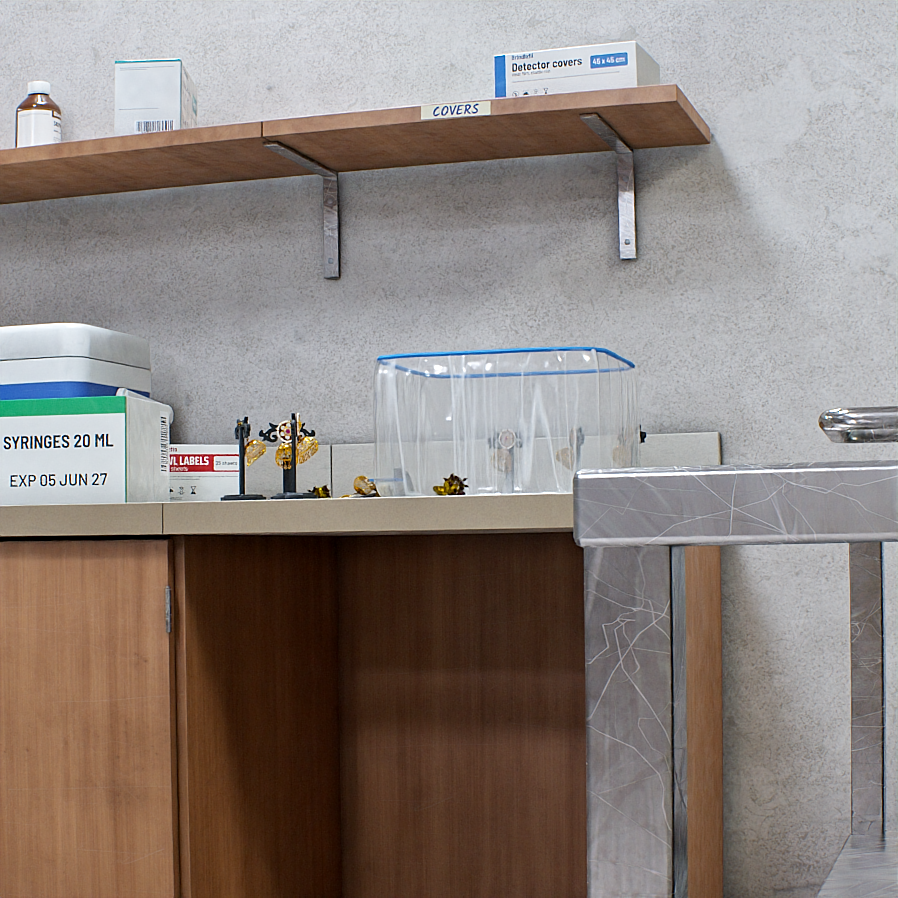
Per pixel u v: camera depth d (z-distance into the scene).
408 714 2.747
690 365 2.662
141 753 2.267
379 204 2.827
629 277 2.697
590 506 0.504
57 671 2.310
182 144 2.623
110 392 2.679
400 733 2.749
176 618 2.282
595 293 2.712
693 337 2.663
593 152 2.723
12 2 3.058
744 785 2.607
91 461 2.364
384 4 2.840
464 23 2.797
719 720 2.570
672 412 2.668
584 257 2.720
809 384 2.606
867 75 2.598
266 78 2.898
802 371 2.610
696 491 0.495
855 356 2.587
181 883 2.264
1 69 3.057
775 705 2.599
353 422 2.823
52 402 2.380
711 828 2.490
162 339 2.933
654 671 0.498
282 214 2.877
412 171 2.812
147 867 2.258
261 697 2.499
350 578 2.786
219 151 2.671
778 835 2.588
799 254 2.619
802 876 2.574
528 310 2.744
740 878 2.602
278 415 2.863
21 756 2.321
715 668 2.543
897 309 2.571
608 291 2.706
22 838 2.316
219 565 2.382
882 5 2.594
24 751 2.320
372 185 2.832
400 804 2.744
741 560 2.625
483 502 2.122
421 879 2.728
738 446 2.635
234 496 2.294
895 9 2.588
